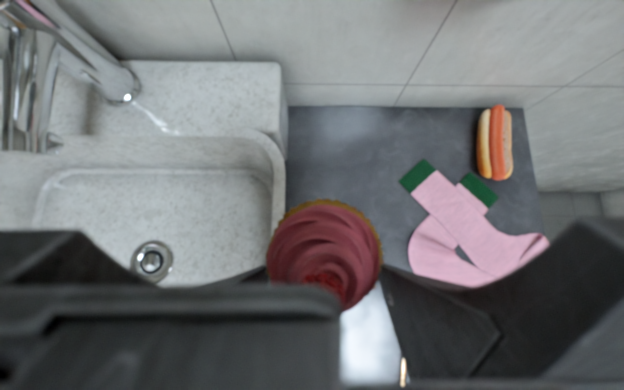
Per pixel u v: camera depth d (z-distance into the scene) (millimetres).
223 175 395
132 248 372
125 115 301
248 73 313
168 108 303
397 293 112
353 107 438
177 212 383
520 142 430
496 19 269
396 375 360
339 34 289
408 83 377
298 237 110
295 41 299
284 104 365
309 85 382
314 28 281
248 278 111
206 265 369
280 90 319
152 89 308
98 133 296
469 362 62
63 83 307
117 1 250
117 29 282
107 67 262
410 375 102
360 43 302
